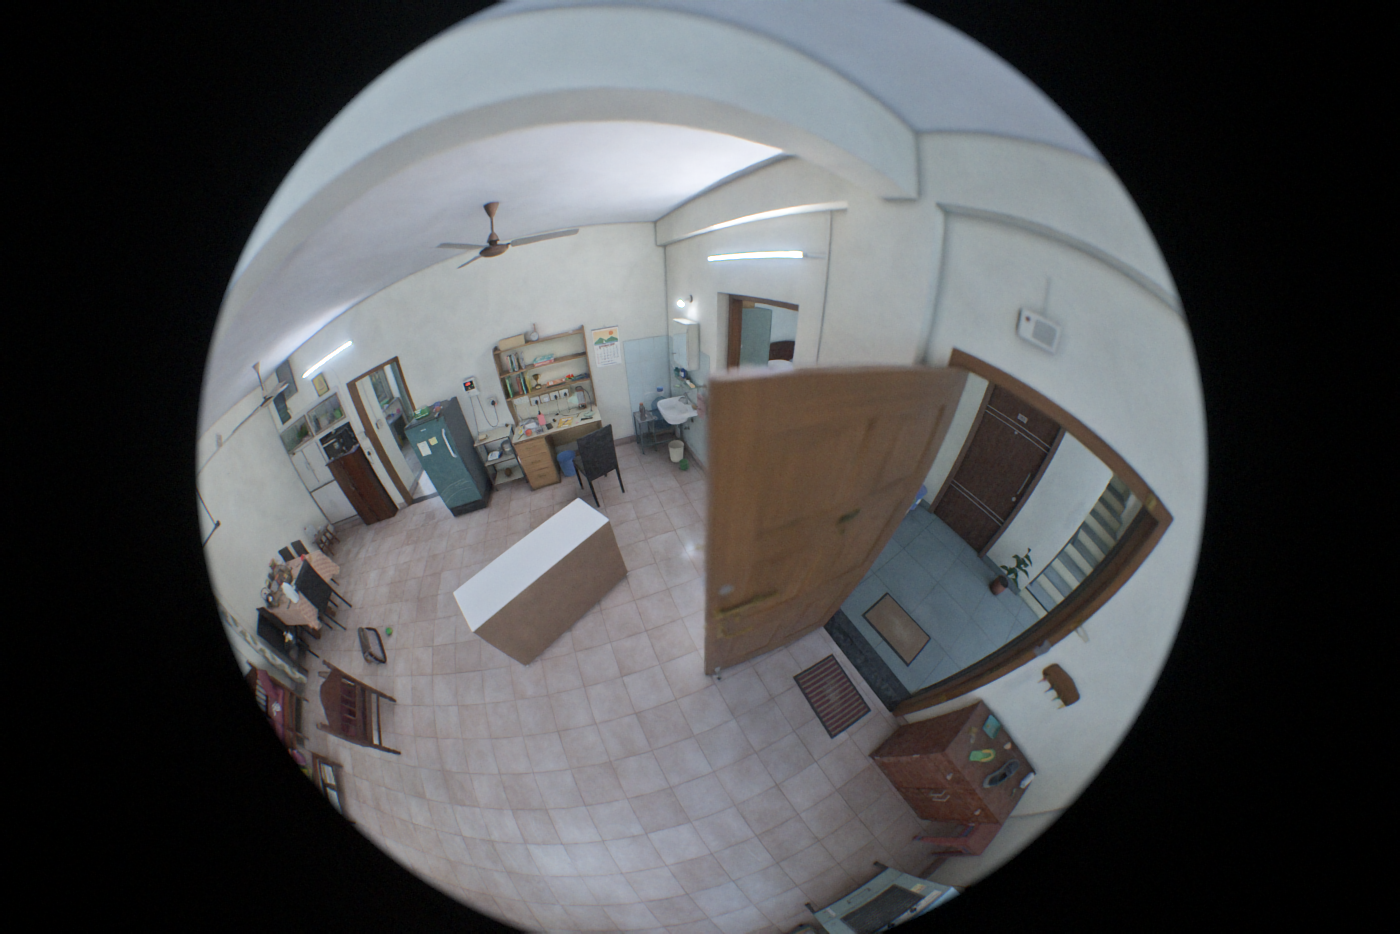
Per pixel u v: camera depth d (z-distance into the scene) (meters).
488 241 1.132
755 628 1.300
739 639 1.337
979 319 0.614
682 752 1.228
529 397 3.054
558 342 2.969
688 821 0.787
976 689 0.690
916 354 0.852
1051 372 0.414
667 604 2.199
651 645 1.898
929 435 0.840
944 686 0.963
